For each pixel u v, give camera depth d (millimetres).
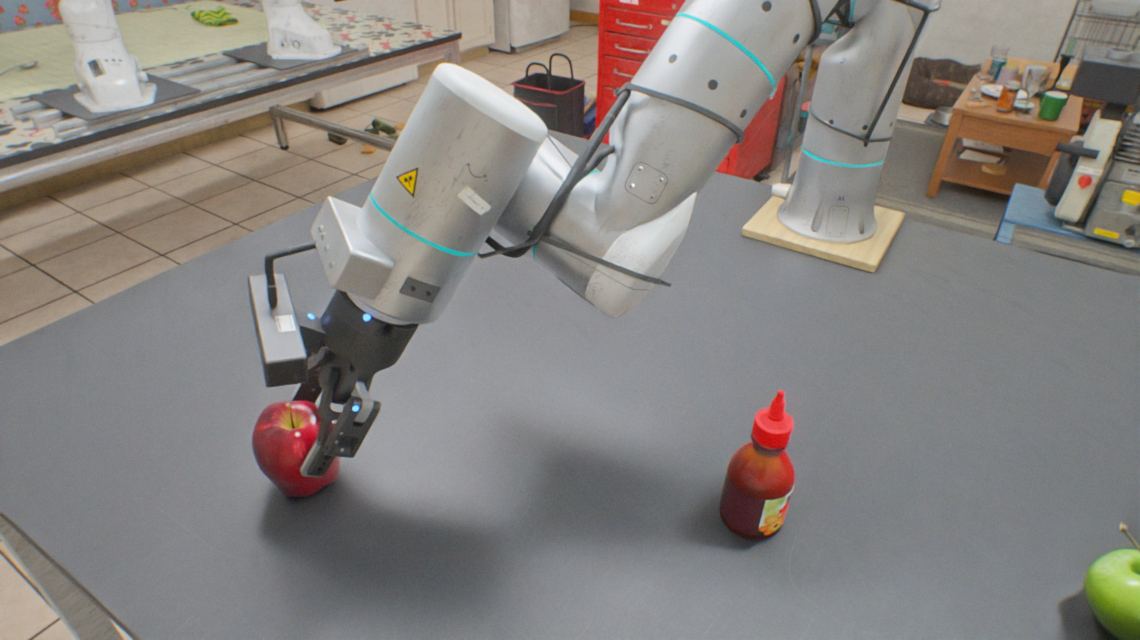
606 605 569
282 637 539
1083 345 883
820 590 585
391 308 542
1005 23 4420
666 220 569
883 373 827
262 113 3755
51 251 2633
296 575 585
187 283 955
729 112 550
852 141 988
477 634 546
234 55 2108
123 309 900
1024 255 1076
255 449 607
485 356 837
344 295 563
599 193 570
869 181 1030
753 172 3024
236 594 569
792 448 721
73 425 724
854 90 950
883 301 958
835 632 554
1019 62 3464
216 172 3270
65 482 661
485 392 783
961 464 708
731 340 875
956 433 745
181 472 675
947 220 3012
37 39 2360
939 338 889
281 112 3363
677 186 562
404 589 577
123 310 898
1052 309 951
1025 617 568
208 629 543
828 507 658
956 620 564
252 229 2813
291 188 3142
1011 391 805
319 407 588
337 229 527
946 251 1080
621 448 716
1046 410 779
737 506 609
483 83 515
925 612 570
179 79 1916
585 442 722
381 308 540
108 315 888
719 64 534
